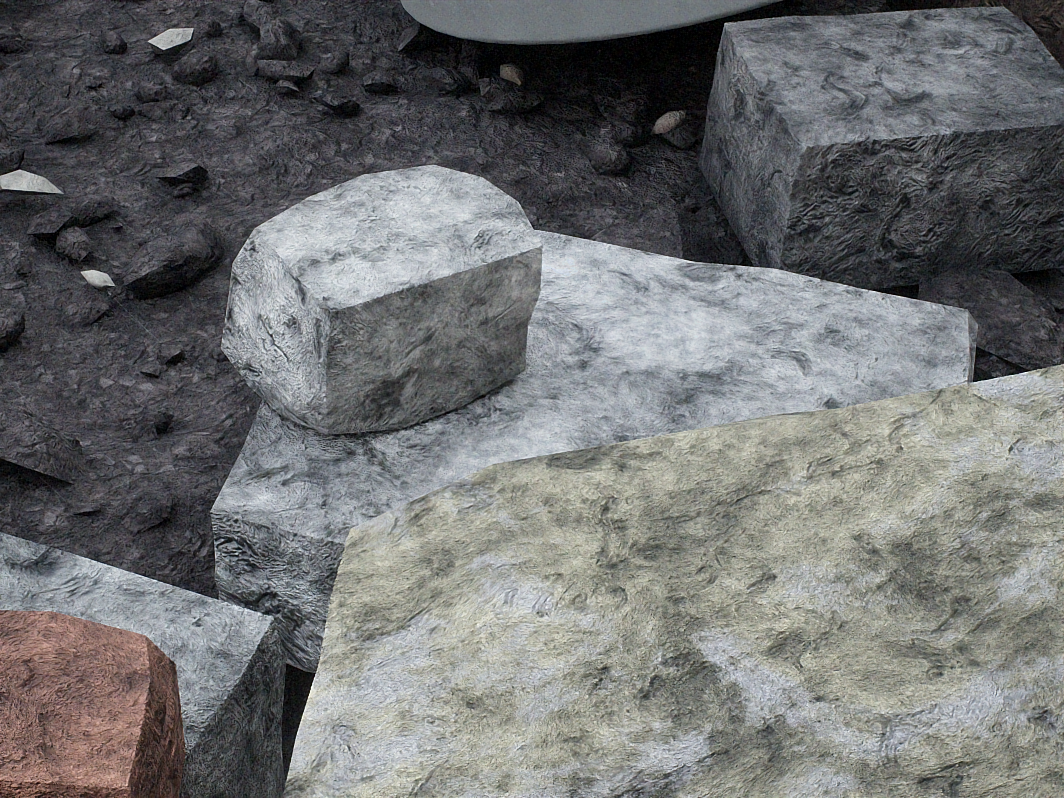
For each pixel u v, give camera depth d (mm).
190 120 1104
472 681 563
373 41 1165
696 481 609
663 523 599
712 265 931
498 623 577
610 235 1020
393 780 543
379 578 605
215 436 931
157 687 637
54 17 1163
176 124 1101
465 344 835
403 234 832
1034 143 996
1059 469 586
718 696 546
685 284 919
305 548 798
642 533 597
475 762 543
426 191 853
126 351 982
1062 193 1015
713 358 885
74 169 1069
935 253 1014
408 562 606
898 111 991
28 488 898
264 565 807
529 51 1173
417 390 834
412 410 837
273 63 1121
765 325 903
